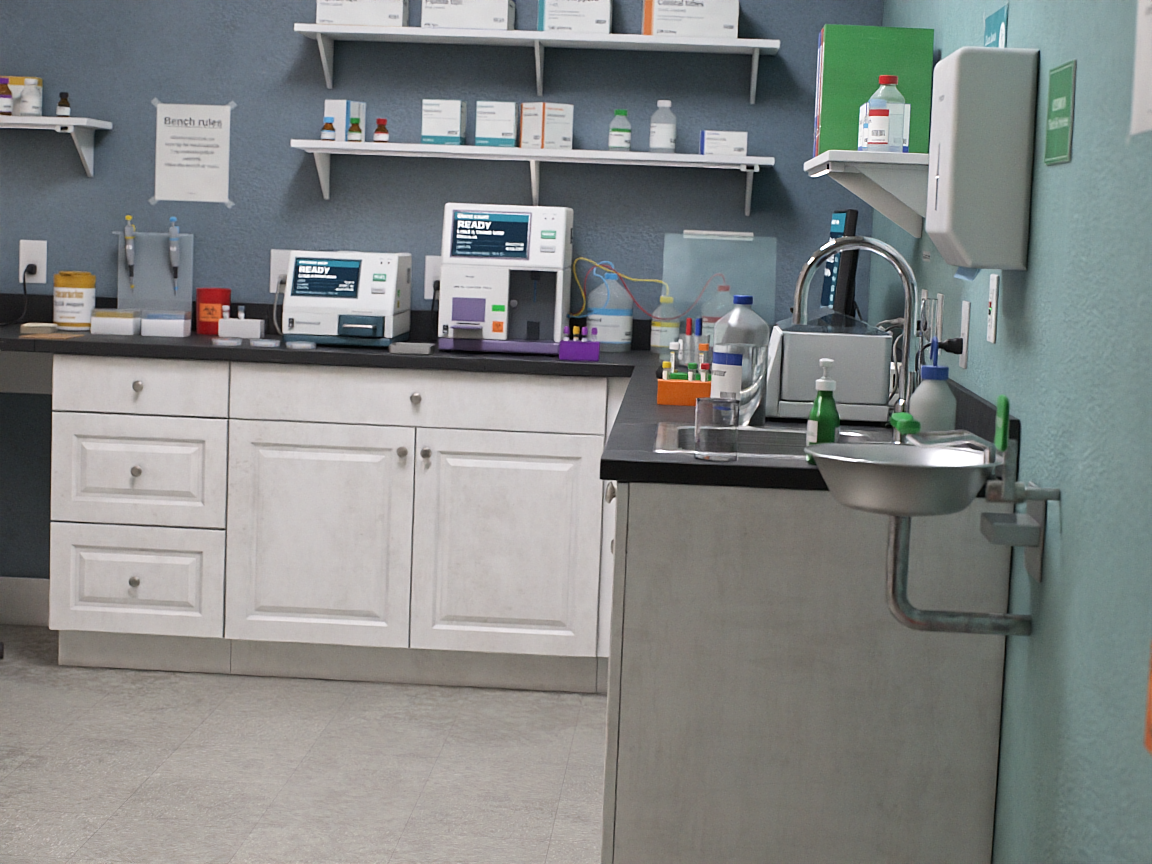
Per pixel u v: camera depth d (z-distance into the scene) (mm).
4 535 6291
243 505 5609
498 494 5570
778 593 3313
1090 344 2733
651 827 3360
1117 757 2454
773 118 6053
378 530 5598
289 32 6104
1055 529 2927
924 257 4685
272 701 5455
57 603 5662
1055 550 2920
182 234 6176
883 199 4757
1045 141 3148
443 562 5600
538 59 5918
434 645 5616
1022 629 3077
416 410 5559
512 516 5573
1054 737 2860
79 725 5118
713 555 3313
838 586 3307
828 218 6071
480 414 5551
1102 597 2584
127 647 5761
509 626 5609
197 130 6143
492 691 5673
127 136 6158
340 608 5622
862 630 3311
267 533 5613
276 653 5740
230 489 5606
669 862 3363
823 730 3330
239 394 5581
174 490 5616
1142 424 2404
